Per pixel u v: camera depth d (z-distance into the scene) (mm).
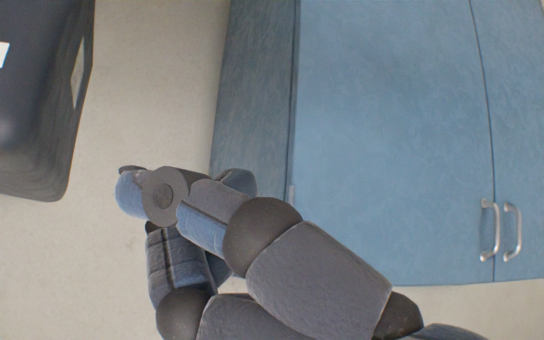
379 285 87
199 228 106
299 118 561
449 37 736
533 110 825
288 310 86
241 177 160
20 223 785
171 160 944
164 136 948
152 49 978
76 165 859
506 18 869
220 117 949
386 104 627
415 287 1132
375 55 641
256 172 661
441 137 663
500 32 835
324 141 568
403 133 628
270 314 90
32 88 185
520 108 798
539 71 886
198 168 964
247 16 884
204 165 971
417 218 606
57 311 777
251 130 720
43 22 190
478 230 660
